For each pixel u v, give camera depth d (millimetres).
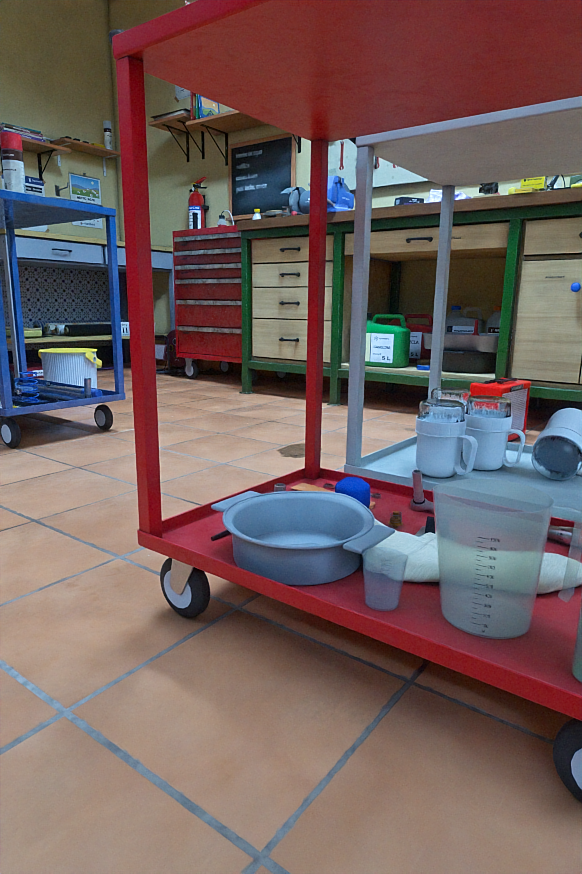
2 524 1244
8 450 1862
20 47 3743
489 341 2415
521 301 2226
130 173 730
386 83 772
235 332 3301
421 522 955
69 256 3492
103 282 4482
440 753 624
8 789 569
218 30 631
